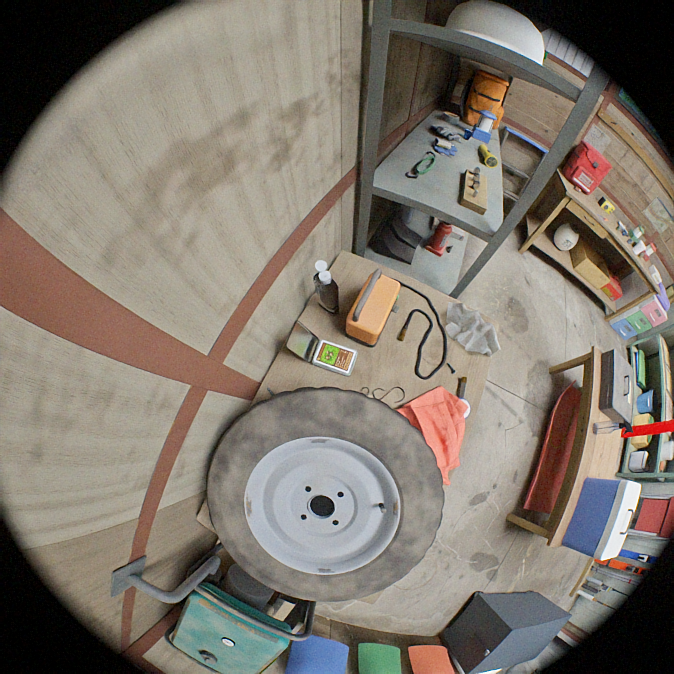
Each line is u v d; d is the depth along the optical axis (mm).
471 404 589
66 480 118
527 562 859
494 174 657
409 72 426
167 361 273
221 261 303
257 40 98
